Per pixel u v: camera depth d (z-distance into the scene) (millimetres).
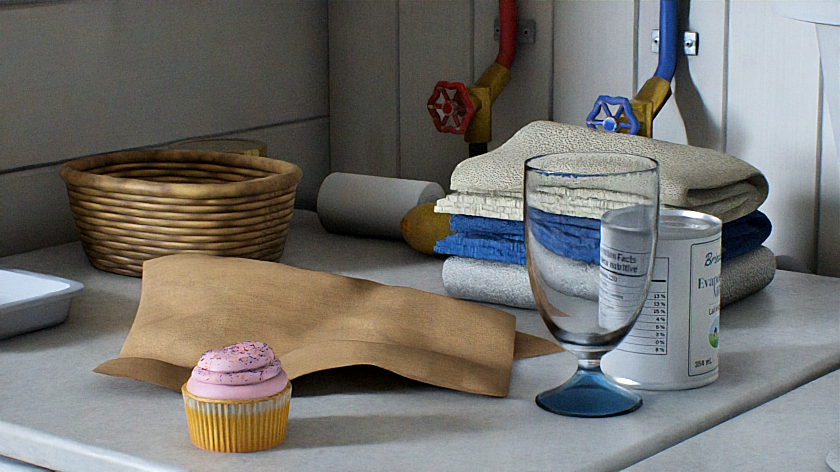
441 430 1130
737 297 1418
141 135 1758
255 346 1102
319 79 1940
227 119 1843
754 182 1465
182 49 1786
